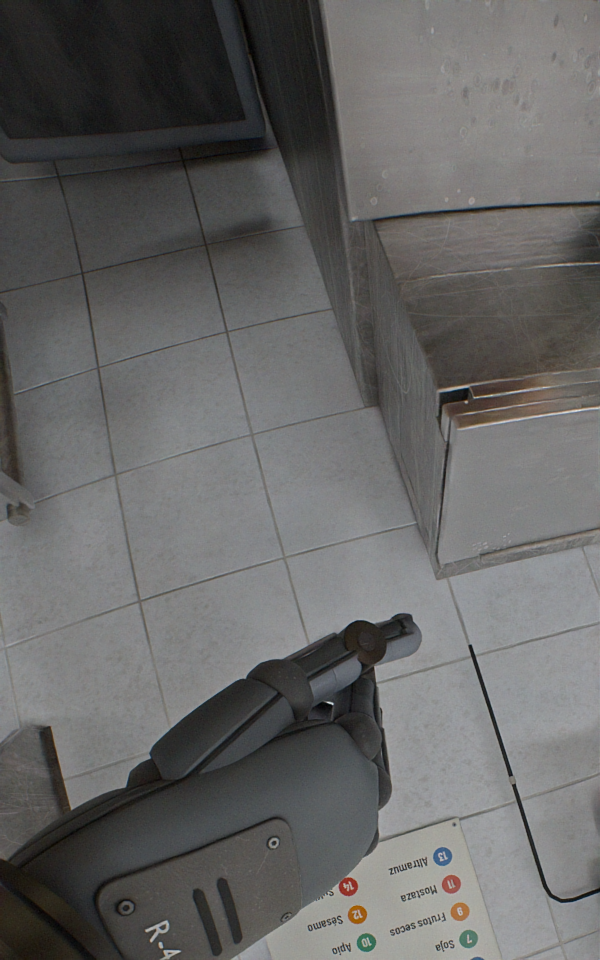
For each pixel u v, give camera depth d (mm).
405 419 460
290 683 119
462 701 617
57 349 581
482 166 301
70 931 68
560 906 617
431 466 417
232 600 593
